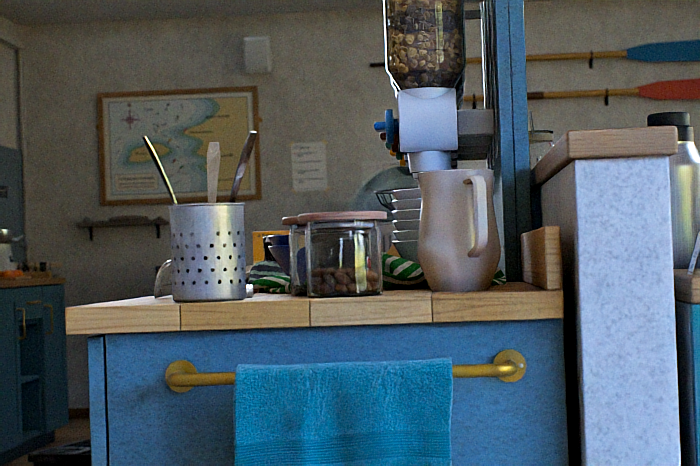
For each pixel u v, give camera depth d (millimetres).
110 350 1679
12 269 7916
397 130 2328
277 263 2242
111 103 9396
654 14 9190
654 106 9182
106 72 9412
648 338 1605
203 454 1671
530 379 1648
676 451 1602
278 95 9337
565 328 1828
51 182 9426
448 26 2292
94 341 1683
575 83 9216
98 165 9407
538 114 9229
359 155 9299
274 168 9333
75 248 9410
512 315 1635
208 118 9354
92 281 9400
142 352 1677
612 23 9206
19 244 9155
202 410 1672
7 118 9121
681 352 1718
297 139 9326
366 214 1672
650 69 9187
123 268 9388
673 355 1603
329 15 9323
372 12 9305
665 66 9181
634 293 1607
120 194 9384
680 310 1714
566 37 9224
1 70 9035
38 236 9427
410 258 2073
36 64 9442
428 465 1580
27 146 9439
